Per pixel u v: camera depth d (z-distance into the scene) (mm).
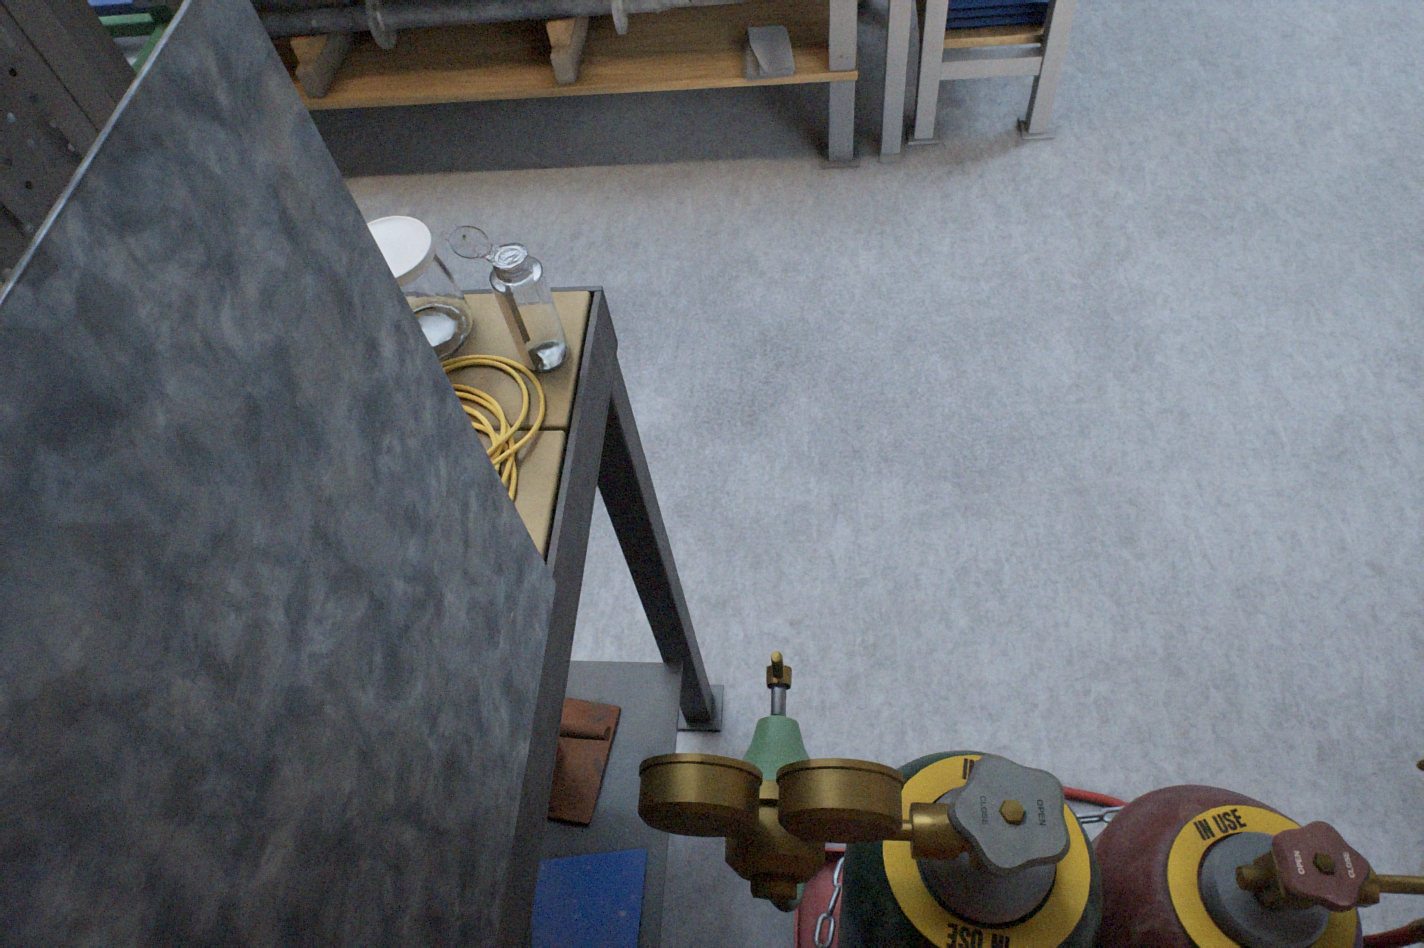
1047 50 1842
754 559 1529
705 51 1924
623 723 1145
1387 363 1603
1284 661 1349
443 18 1931
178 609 240
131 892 223
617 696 1164
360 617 334
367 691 339
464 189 2112
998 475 1565
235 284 263
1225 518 1479
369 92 1973
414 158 2193
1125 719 1329
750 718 1387
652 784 490
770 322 1801
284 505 287
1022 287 1781
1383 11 2105
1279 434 1550
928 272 1827
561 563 600
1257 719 1310
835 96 1890
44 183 1424
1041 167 1952
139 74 228
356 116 2307
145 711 228
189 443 244
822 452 1627
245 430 267
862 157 2027
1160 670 1361
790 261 1883
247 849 268
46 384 199
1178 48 2112
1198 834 719
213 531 253
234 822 262
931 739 1343
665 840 1066
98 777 213
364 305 337
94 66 1945
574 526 631
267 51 278
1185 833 720
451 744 415
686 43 1946
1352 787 1250
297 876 293
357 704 331
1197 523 1480
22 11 1328
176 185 239
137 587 225
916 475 1582
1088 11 2220
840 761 476
